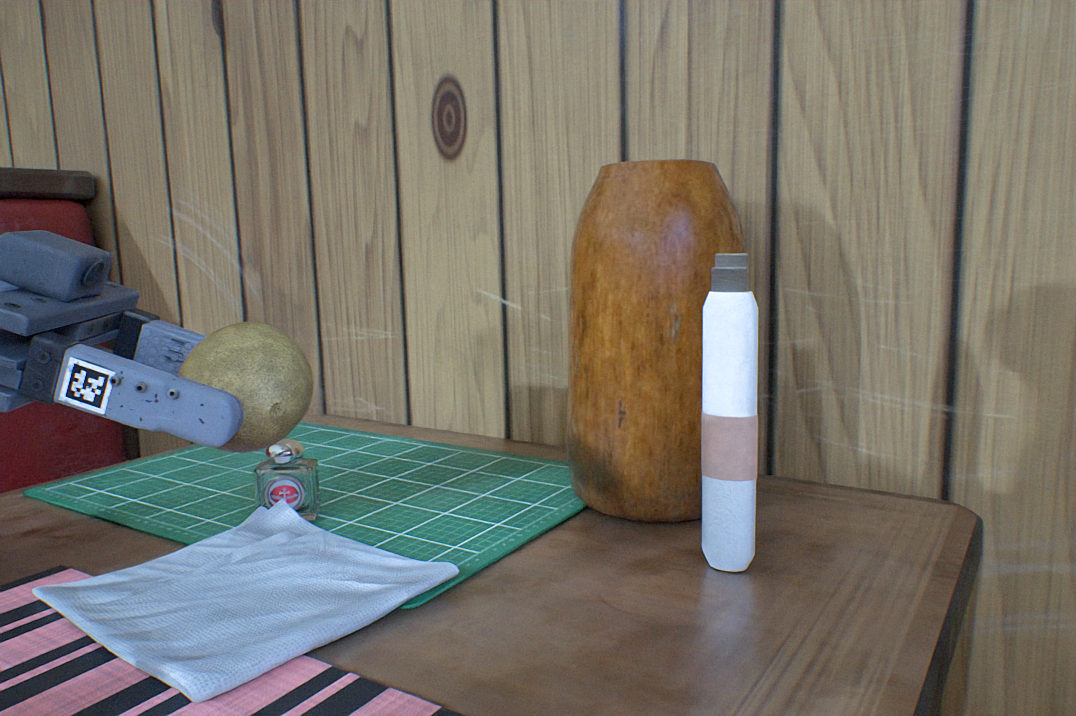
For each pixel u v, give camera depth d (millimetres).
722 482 504
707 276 568
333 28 923
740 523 505
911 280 637
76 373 272
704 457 512
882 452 667
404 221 907
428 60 858
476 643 435
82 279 295
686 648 424
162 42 1091
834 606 466
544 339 829
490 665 412
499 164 828
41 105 1273
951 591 481
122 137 1170
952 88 603
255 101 1010
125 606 472
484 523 604
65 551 580
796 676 395
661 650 422
